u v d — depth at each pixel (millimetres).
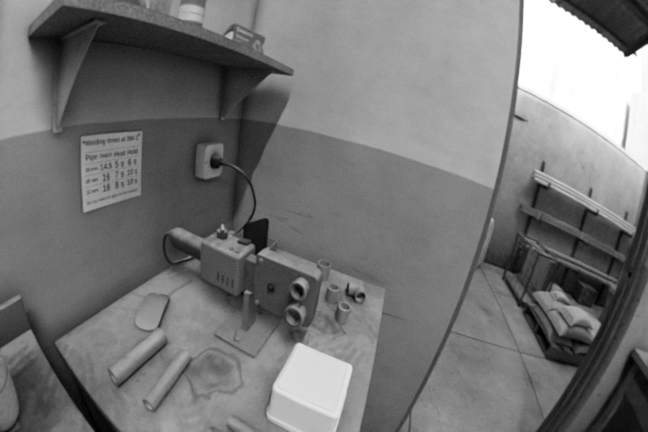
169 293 601
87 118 384
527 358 1670
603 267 2517
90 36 243
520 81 3479
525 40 3215
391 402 946
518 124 2845
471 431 1138
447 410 1286
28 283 313
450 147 677
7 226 262
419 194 743
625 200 2122
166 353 450
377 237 822
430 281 787
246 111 886
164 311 545
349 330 617
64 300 399
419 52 644
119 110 451
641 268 441
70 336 391
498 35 535
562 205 2760
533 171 2723
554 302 1910
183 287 635
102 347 405
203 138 739
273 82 826
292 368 402
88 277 457
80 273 435
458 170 682
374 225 817
